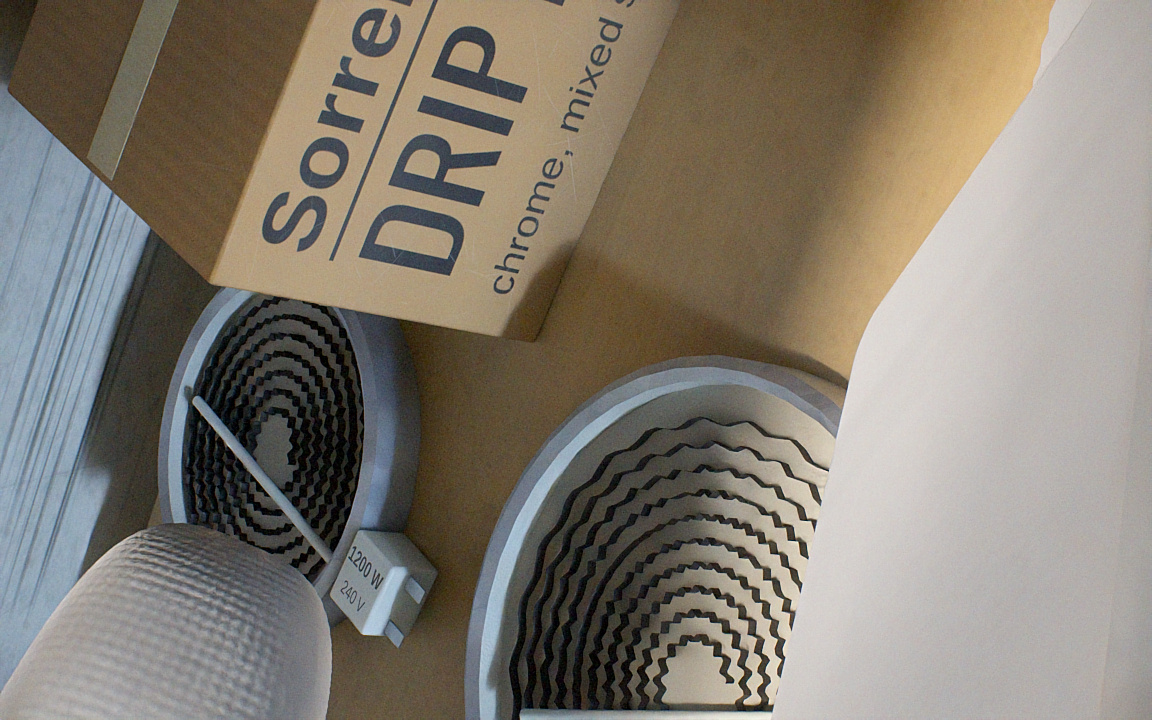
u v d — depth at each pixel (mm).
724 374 686
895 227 677
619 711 705
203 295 1030
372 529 827
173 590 135
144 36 741
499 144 739
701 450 706
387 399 828
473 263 758
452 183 734
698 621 697
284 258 702
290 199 692
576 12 733
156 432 1045
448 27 700
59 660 128
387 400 828
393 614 812
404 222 728
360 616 809
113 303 996
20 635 1039
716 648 685
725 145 739
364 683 849
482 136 733
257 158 676
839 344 688
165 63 728
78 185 956
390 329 851
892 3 690
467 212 745
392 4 681
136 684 128
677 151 756
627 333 763
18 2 896
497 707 762
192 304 1027
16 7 896
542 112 745
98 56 766
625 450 730
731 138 737
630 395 719
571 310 786
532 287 783
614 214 776
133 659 129
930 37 676
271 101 674
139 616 132
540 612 753
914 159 675
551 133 753
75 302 981
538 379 795
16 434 989
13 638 1037
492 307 775
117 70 754
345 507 848
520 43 724
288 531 874
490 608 761
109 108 753
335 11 668
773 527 678
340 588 821
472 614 761
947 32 671
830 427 650
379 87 694
